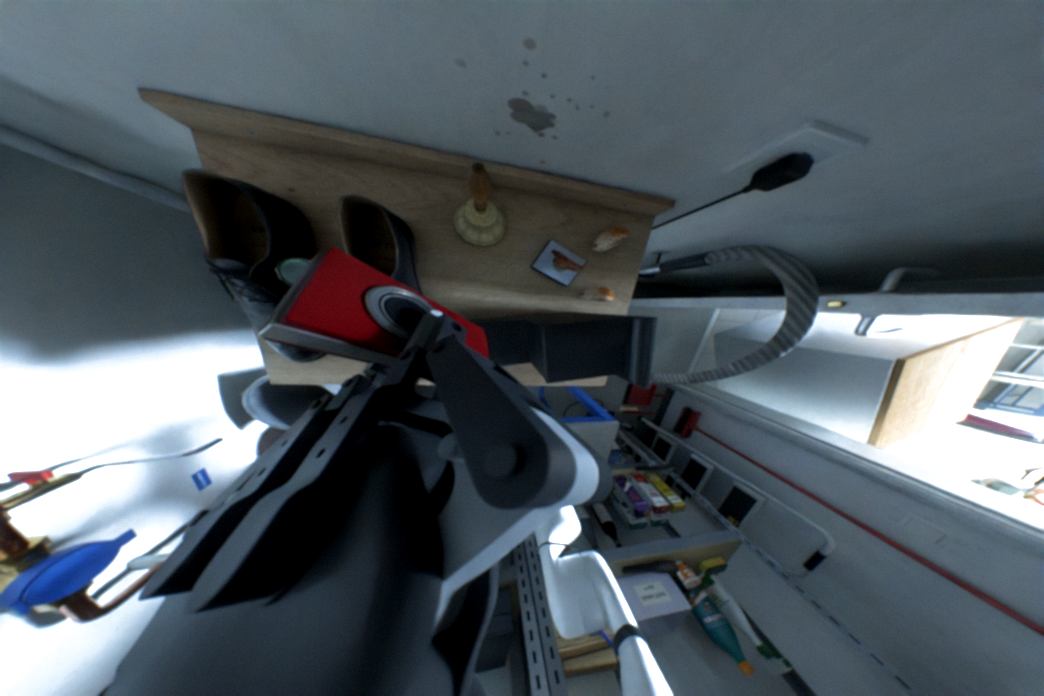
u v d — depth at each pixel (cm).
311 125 25.7
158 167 39.7
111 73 21.6
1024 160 23.1
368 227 31.1
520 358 33.5
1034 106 17.8
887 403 100.7
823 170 26.9
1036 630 56.1
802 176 24.6
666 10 14.0
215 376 61.2
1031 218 33.5
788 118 20.6
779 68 16.6
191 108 23.6
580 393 80.6
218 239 26.8
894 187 29.0
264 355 37.3
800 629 87.2
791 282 34.7
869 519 83.8
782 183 25.9
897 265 61.2
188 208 39.9
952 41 14.3
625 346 25.1
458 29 15.8
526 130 24.5
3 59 21.1
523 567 72.8
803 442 100.8
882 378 96.9
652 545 83.3
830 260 61.6
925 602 72.7
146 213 46.9
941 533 70.3
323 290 7.5
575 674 62.4
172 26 17.1
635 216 39.5
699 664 76.3
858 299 40.6
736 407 131.6
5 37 19.0
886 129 20.9
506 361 33.3
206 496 60.8
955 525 68.9
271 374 38.6
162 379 50.9
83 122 29.2
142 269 46.9
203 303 57.5
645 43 15.8
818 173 27.5
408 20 15.6
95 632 43.7
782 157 25.1
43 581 32.6
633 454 187.5
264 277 27.0
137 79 22.0
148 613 51.0
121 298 44.4
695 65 16.9
